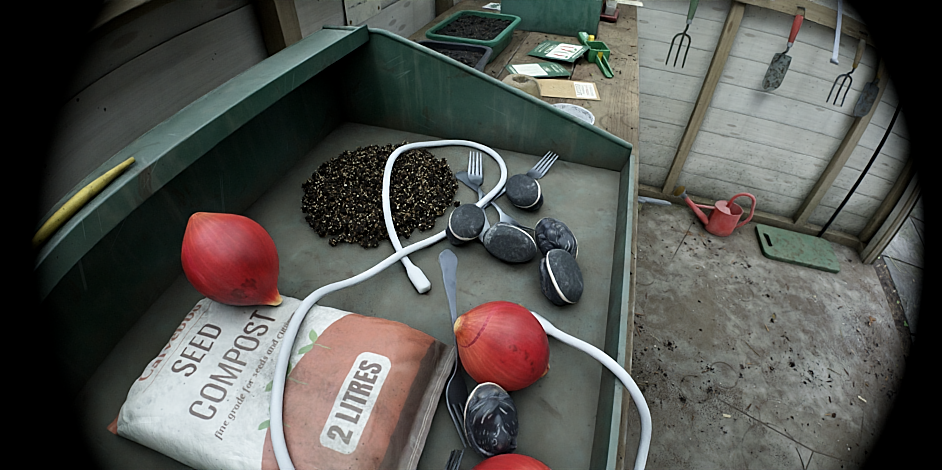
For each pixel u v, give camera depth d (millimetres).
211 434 239
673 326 1428
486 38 829
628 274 381
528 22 997
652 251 1699
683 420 1180
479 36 837
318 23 716
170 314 369
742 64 1447
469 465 285
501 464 229
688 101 1625
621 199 493
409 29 1070
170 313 370
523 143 570
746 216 1848
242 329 297
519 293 399
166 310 372
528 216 483
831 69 1327
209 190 420
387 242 446
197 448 235
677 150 1779
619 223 462
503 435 258
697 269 1629
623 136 635
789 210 1795
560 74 793
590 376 337
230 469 230
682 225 1824
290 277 407
